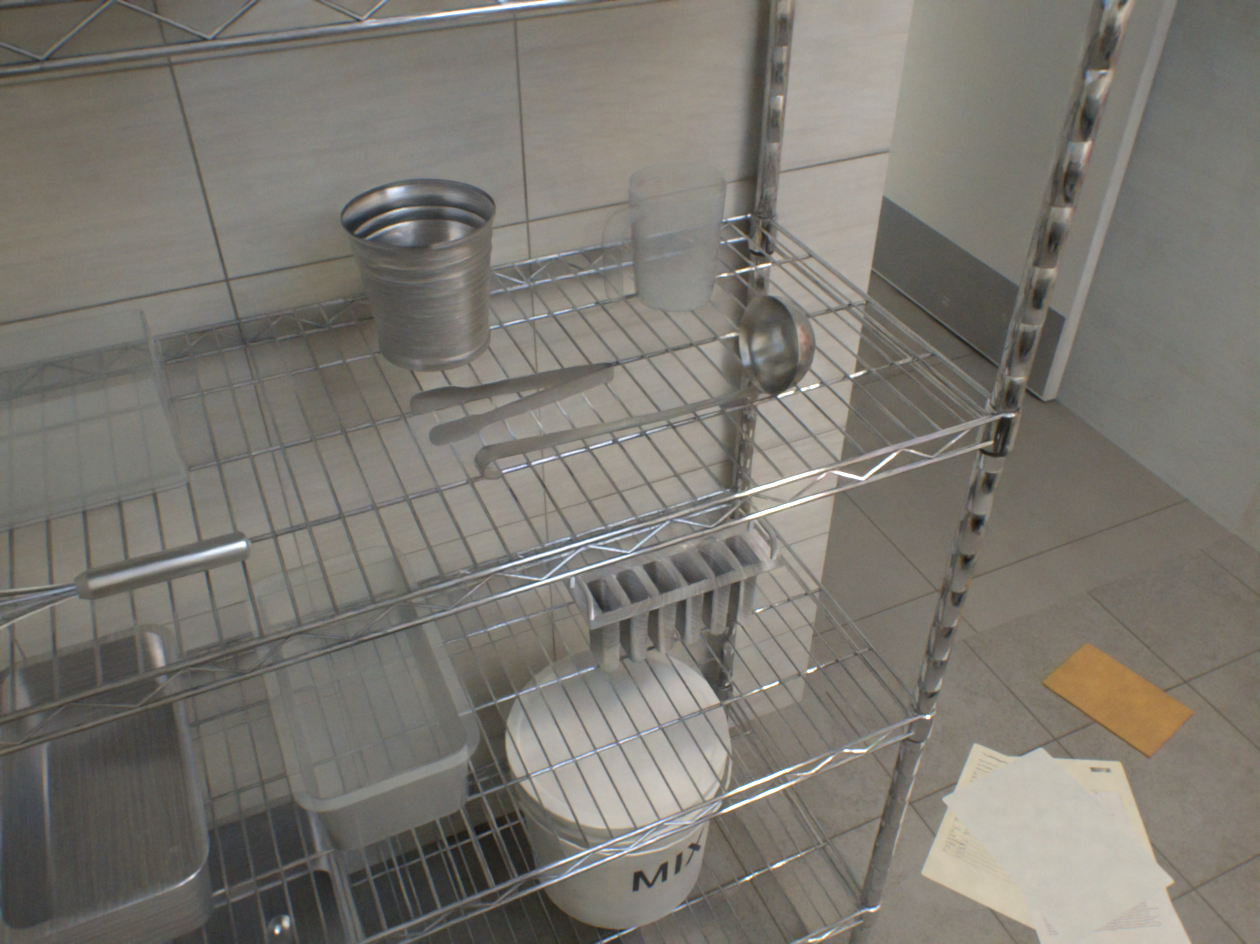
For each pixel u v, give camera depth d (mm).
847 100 1183
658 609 1175
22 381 977
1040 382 2561
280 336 1044
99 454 1051
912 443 872
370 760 1485
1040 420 2530
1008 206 2506
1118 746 1804
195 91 898
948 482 2349
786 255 1179
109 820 1048
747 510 1460
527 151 1057
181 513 1129
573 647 1529
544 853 1330
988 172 2538
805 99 1159
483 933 1545
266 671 718
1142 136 2172
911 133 2759
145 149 908
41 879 984
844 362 1424
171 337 997
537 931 1547
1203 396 2201
